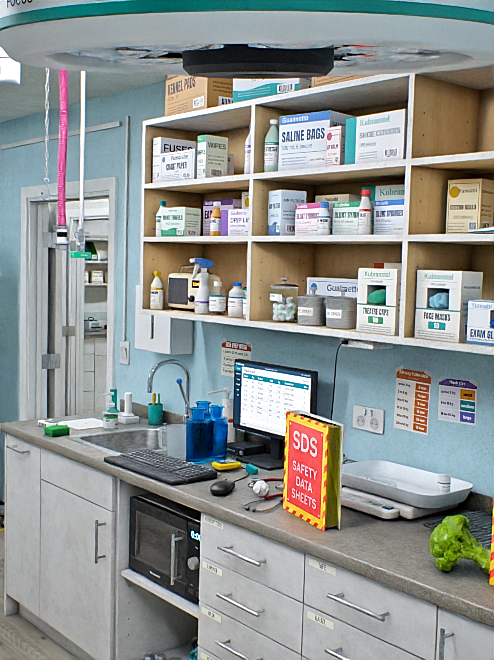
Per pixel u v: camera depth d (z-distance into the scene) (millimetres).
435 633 2113
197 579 2970
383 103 2968
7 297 5447
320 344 3294
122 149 4341
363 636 2300
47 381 5461
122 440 3874
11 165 5341
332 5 262
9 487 4003
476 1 287
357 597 2312
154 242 3670
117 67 421
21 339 5273
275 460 3349
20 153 5239
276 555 2562
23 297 5236
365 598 2290
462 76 2514
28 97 4560
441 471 2872
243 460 3343
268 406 3349
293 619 2513
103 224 9451
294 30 267
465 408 2787
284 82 2987
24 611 4076
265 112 3084
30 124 5123
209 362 3839
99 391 8915
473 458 2772
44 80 4109
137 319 4051
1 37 322
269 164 3053
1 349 5543
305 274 3272
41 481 3745
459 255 2702
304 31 268
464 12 282
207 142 3334
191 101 3374
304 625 2477
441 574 2187
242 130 3599
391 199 2824
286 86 2983
